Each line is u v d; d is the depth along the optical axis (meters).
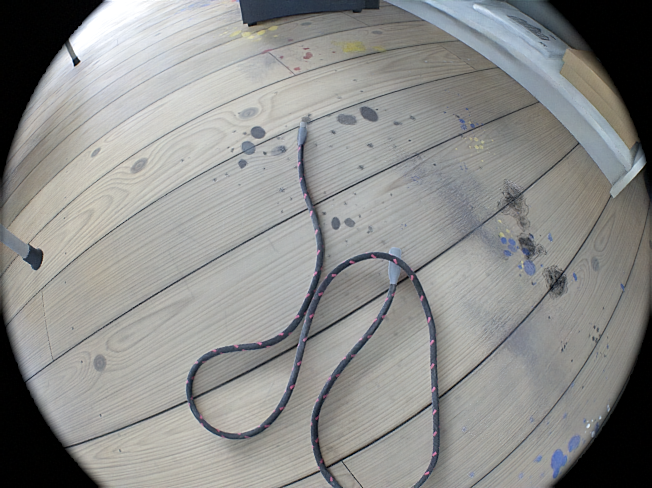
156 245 0.369
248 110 0.472
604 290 0.327
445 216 0.382
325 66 0.527
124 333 0.318
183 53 0.599
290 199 0.394
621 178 0.370
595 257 0.352
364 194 0.396
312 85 0.498
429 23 0.657
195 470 0.249
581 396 0.262
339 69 0.521
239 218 0.384
